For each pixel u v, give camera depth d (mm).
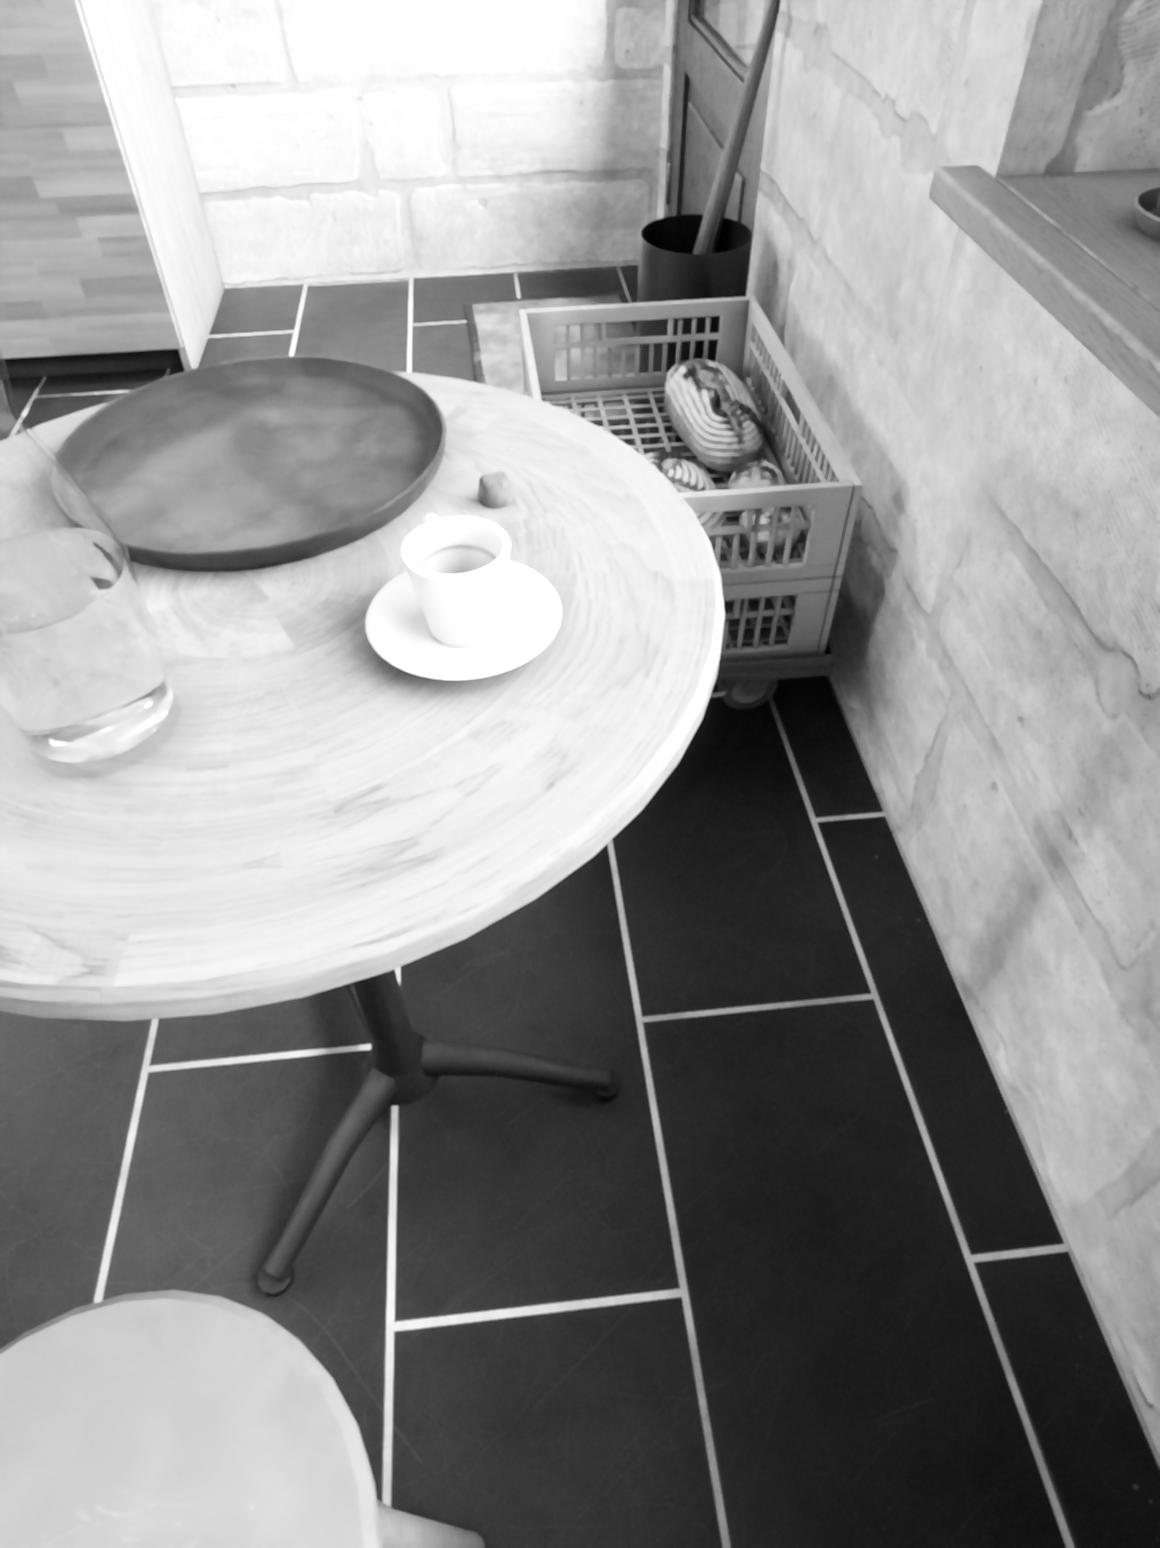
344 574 630
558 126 2626
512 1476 914
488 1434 936
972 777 1182
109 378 2452
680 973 1274
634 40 2507
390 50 2471
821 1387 958
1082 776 952
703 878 1377
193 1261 1045
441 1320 1004
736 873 1382
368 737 529
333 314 2695
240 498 686
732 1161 1108
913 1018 1226
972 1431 932
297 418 763
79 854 477
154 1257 1048
